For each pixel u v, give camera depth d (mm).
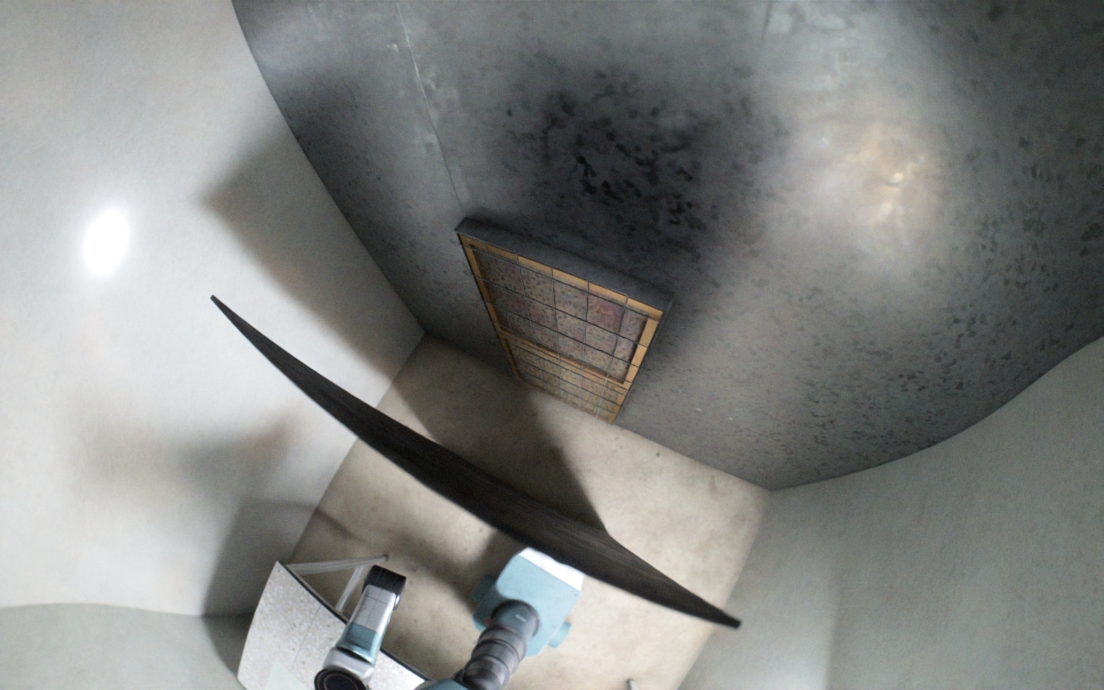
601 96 424
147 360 618
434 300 1473
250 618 1086
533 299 916
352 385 1603
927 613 224
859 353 531
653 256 644
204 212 691
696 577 1339
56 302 215
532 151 568
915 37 113
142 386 606
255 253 914
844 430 752
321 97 657
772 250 486
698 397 1032
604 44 356
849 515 819
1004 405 274
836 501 934
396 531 1529
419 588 1394
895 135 235
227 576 994
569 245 742
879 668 237
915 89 168
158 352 656
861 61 199
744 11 240
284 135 830
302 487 1450
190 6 258
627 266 706
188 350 768
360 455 1717
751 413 946
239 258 864
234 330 926
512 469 1654
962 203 208
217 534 953
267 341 554
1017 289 165
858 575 605
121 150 327
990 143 107
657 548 1427
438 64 479
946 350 371
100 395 427
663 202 529
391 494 1618
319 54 532
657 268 666
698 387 979
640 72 368
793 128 322
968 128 131
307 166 962
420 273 1293
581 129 487
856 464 852
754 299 592
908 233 310
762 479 1391
